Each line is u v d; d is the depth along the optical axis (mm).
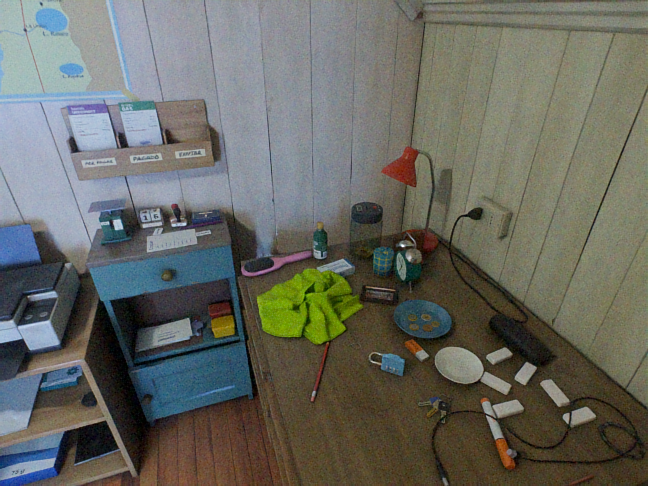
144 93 1177
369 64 1355
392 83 1415
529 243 1068
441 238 1372
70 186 1238
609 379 849
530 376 840
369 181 1588
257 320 1009
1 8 983
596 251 885
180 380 1466
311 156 1452
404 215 1716
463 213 1320
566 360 895
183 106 1221
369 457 700
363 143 1495
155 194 1335
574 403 797
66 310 1149
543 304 1057
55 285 1108
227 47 1189
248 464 1431
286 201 1509
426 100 1415
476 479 668
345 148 1481
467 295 1098
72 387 1324
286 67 1271
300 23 1222
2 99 1073
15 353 1038
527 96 993
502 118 1085
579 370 870
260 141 1363
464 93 1216
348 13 1253
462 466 687
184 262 1230
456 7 1152
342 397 809
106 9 1051
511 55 1020
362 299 1072
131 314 1489
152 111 1196
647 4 691
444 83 1300
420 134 1489
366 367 877
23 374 1017
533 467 685
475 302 1072
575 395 814
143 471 1410
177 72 1179
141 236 1261
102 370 1215
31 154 1160
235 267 1581
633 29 728
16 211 1222
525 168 1039
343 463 691
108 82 1133
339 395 813
